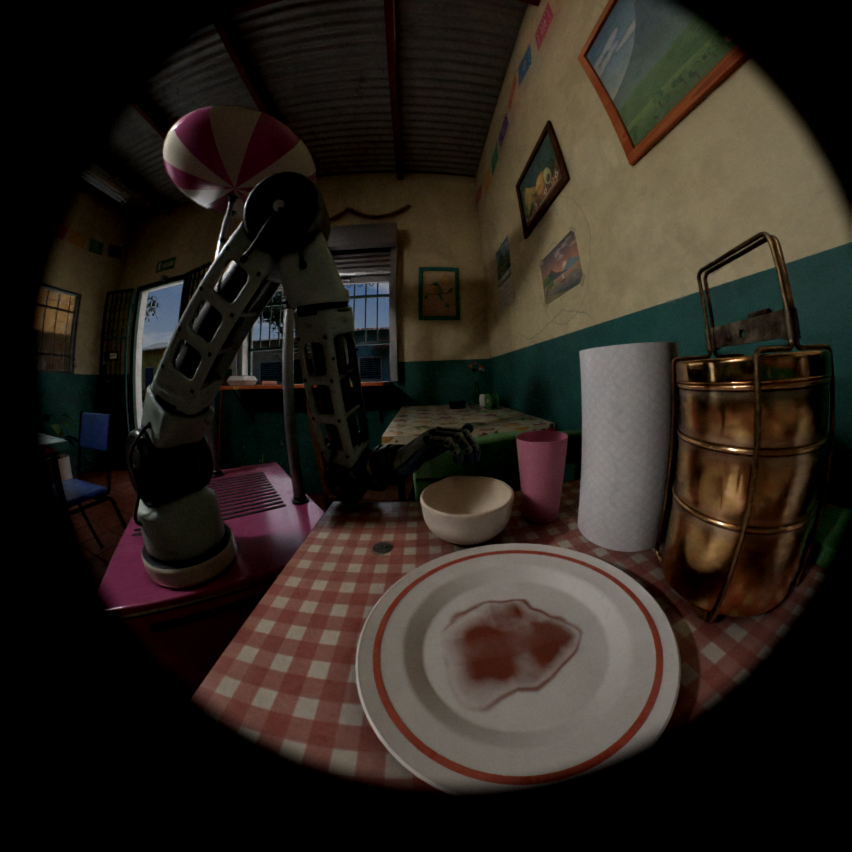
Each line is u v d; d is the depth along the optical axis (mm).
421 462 385
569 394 920
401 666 102
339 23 663
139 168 1033
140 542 239
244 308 270
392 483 367
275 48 693
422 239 2098
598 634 118
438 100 1336
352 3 558
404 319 2045
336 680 91
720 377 123
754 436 99
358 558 239
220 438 1617
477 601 175
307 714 61
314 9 536
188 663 136
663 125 329
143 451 213
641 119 386
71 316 1318
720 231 301
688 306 406
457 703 81
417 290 2070
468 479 353
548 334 1073
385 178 2085
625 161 490
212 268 237
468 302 2120
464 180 2184
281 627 125
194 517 269
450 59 996
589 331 780
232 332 291
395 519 335
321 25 647
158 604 148
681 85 247
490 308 2001
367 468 362
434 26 766
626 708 53
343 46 819
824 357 69
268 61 761
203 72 620
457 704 80
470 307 2119
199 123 340
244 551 340
